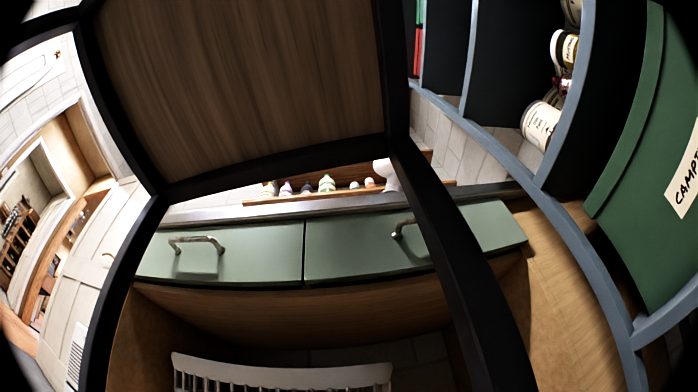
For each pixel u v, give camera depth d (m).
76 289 0.523
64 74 0.479
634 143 0.119
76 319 0.403
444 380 0.564
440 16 0.610
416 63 0.913
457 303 0.102
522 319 0.309
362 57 0.186
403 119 0.210
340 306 0.352
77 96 0.713
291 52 0.175
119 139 0.167
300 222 0.396
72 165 1.376
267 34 0.159
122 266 0.148
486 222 0.372
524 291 0.317
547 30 0.352
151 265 0.312
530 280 0.304
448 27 0.640
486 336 0.079
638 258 0.113
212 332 0.497
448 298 0.116
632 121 0.114
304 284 0.329
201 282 0.303
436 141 1.576
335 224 0.390
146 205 0.220
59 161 1.105
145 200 1.148
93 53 0.091
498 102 0.537
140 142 0.201
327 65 0.188
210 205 1.320
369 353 0.677
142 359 0.240
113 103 0.145
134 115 0.175
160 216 0.229
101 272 0.661
